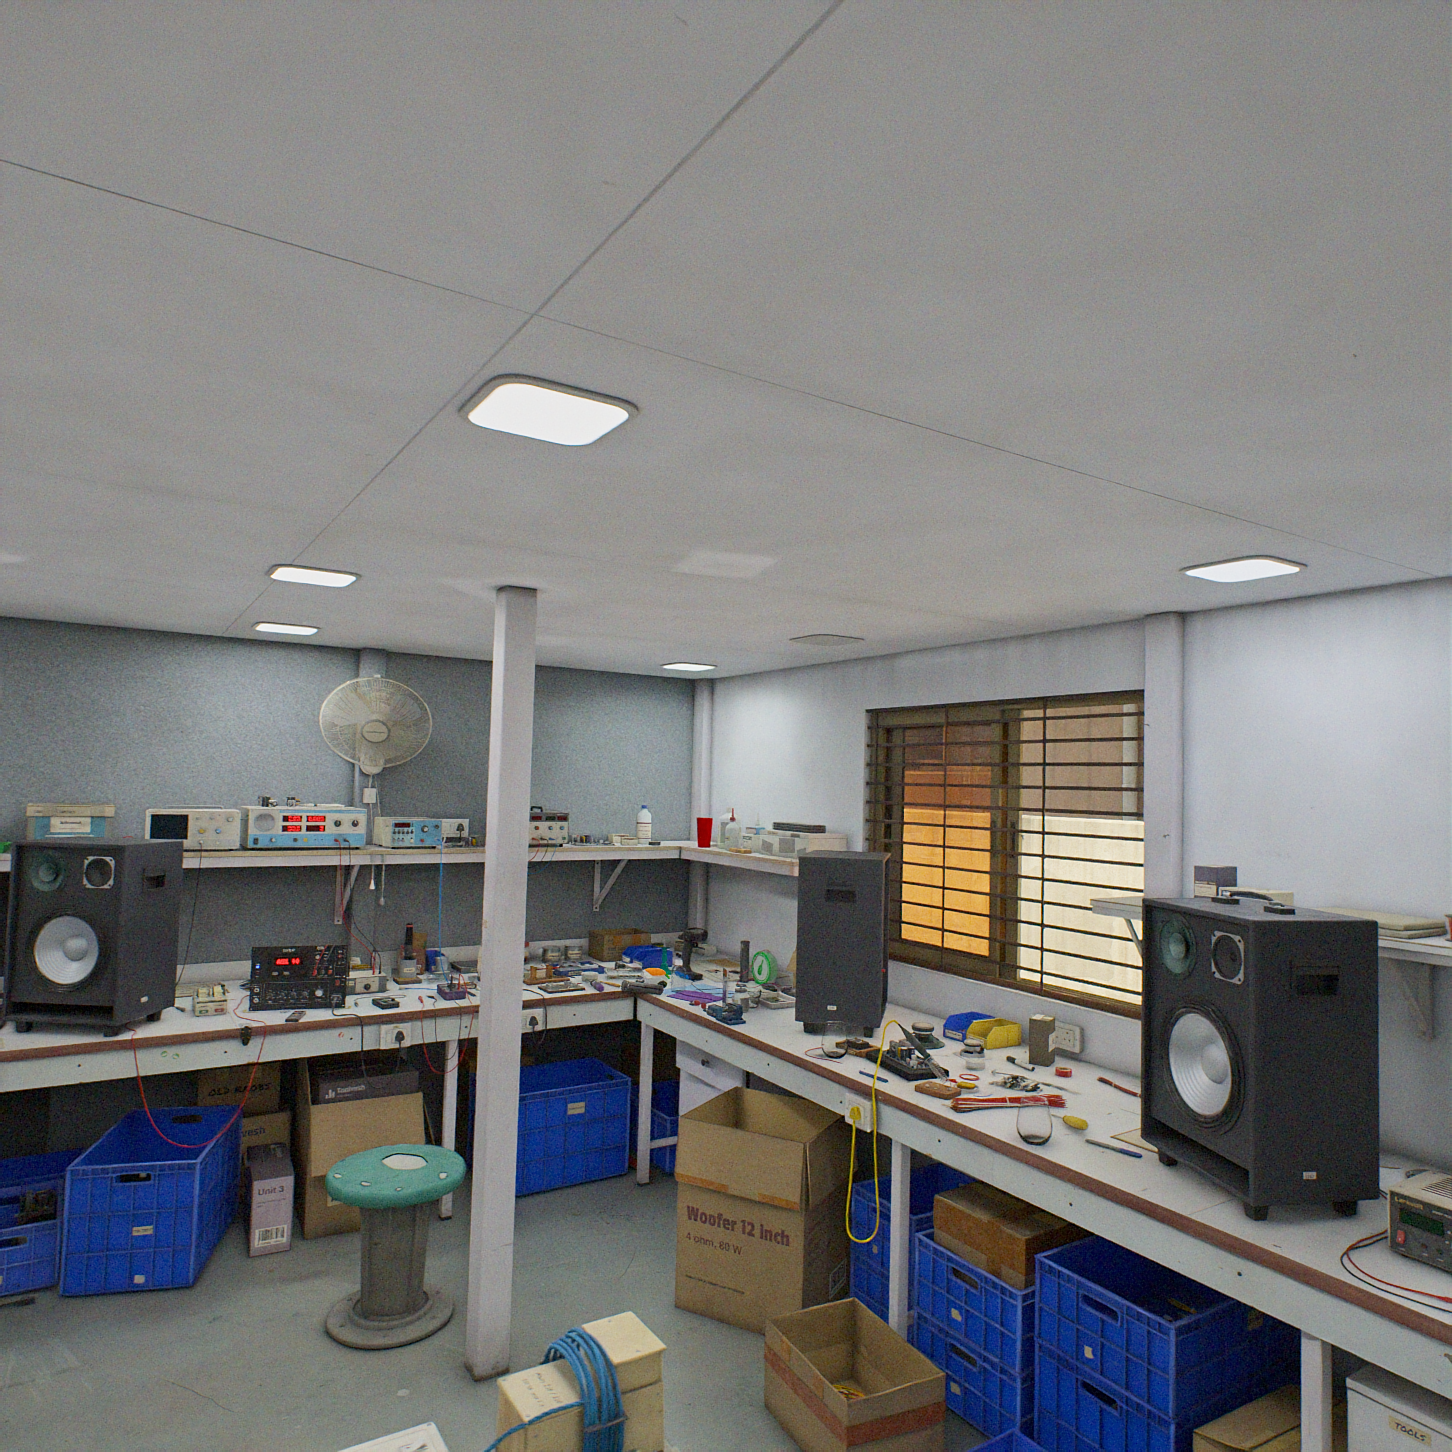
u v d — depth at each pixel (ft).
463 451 5.806
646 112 2.817
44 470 6.407
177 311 4.124
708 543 7.880
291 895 14.578
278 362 4.612
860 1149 14.157
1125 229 3.336
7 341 4.463
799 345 4.284
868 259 3.570
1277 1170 6.944
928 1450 8.325
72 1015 11.102
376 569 9.235
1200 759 10.107
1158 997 8.144
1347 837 8.888
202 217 3.416
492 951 9.623
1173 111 2.754
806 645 13.491
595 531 7.597
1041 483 6.113
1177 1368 7.517
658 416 5.164
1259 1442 7.139
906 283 3.733
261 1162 12.277
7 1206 11.698
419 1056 15.497
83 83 2.761
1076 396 4.755
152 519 7.599
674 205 3.268
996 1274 8.960
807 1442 8.487
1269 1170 6.933
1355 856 8.824
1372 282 3.634
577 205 3.283
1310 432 5.139
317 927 14.756
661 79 2.683
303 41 2.579
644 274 3.719
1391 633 8.670
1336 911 8.523
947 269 3.624
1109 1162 8.065
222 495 6.879
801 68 2.627
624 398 4.933
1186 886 10.165
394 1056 13.695
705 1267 10.693
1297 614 9.360
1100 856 18.742
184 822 12.805
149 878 11.510
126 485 6.698
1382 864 8.637
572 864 16.961
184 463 6.180
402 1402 9.075
